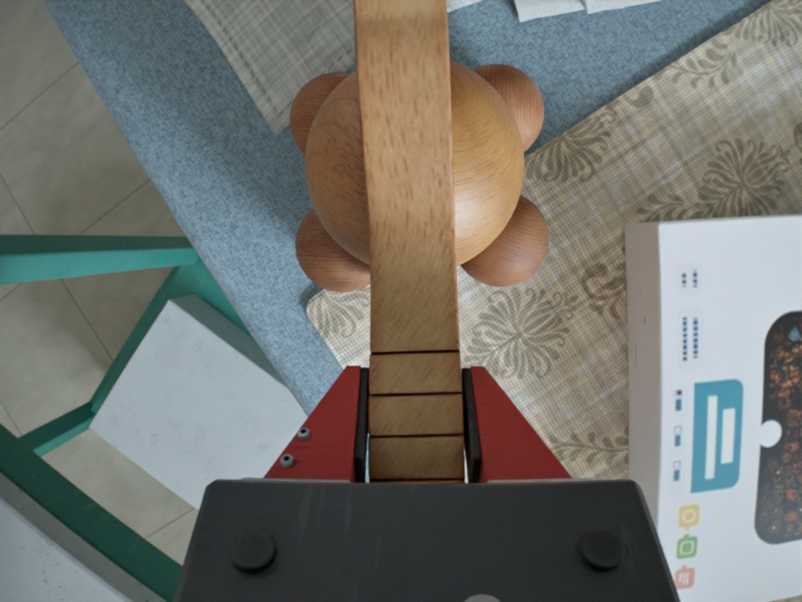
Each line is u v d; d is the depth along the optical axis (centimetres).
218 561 7.0
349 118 14.2
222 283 22.9
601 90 21.7
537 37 21.6
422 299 13.5
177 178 22.3
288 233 22.4
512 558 7.1
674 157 21.7
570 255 22.1
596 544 7.1
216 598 6.6
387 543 7.3
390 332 13.3
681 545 19.9
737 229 18.7
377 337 13.3
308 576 6.9
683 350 19.2
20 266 44.9
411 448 12.2
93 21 21.7
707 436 19.5
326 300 22.4
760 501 19.7
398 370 12.9
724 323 19.1
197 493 82.0
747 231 18.7
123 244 64.2
